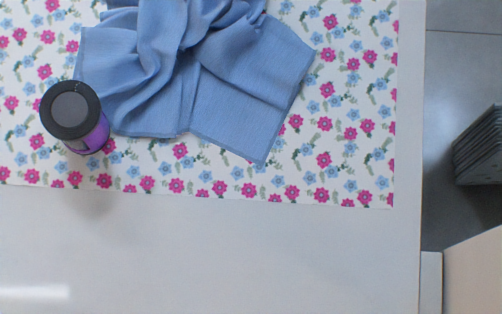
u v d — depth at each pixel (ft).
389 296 3.282
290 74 3.393
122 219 3.338
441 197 6.411
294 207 3.348
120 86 3.361
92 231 3.329
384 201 3.349
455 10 6.698
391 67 3.455
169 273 3.298
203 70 3.447
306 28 3.487
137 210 3.345
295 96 3.422
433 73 6.598
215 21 3.371
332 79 3.445
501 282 2.560
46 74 3.447
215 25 3.365
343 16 3.497
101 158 3.381
